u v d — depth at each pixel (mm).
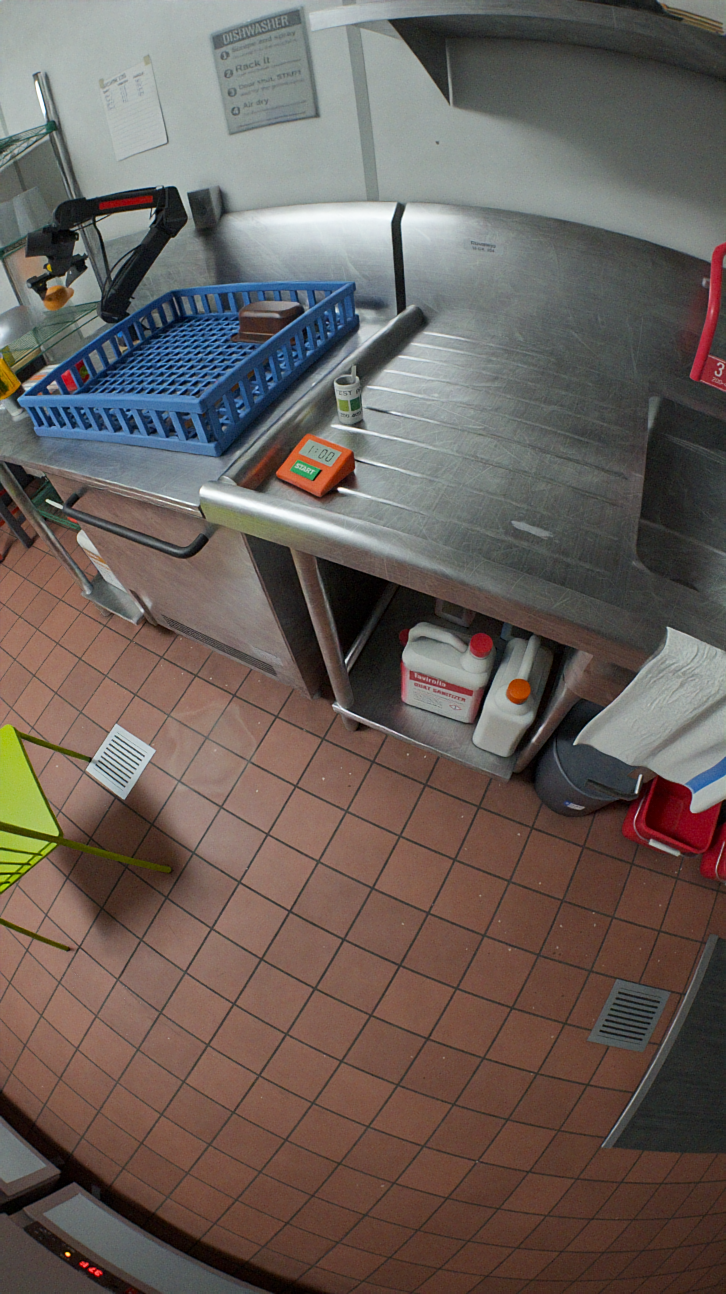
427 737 1123
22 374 1691
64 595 1721
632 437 617
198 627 1283
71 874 1143
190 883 1127
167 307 1090
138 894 1112
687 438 717
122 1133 690
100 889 1119
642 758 535
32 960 988
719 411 659
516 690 854
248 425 693
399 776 1247
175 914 1081
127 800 1264
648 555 871
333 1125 739
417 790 1221
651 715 461
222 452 666
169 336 963
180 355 868
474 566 462
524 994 897
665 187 436
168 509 793
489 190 601
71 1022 888
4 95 481
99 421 759
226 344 866
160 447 689
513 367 739
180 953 1021
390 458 618
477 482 579
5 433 853
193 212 812
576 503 548
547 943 961
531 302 723
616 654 432
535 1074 767
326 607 830
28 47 330
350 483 597
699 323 575
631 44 199
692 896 947
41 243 640
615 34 183
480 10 183
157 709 1417
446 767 1246
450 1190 584
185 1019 917
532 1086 748
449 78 419
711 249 481
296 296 869
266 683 1433
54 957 999
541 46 298
